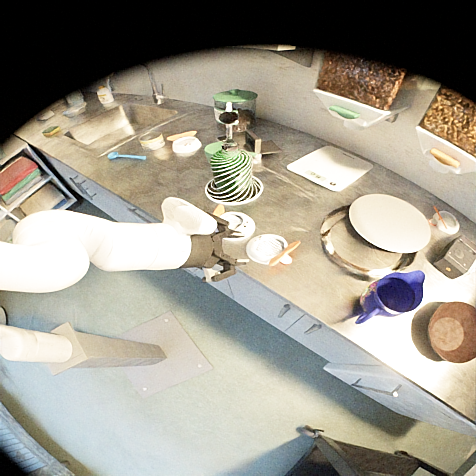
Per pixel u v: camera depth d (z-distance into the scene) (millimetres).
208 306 1505
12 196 1128
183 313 1488
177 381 1361
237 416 1327
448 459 1225
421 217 642
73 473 1110
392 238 614
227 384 1381
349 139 707
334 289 600
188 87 756
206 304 1508
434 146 405
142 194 668
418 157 615
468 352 536
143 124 1021
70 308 1468
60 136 796
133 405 1316
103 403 1305
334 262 620
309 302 589
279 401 1361
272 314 1077
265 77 570
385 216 634
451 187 637
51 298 1481
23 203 1456
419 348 565
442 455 1239
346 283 605
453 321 584
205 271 422
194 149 726
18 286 182
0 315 1349
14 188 1085
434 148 406
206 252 372
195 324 1472
